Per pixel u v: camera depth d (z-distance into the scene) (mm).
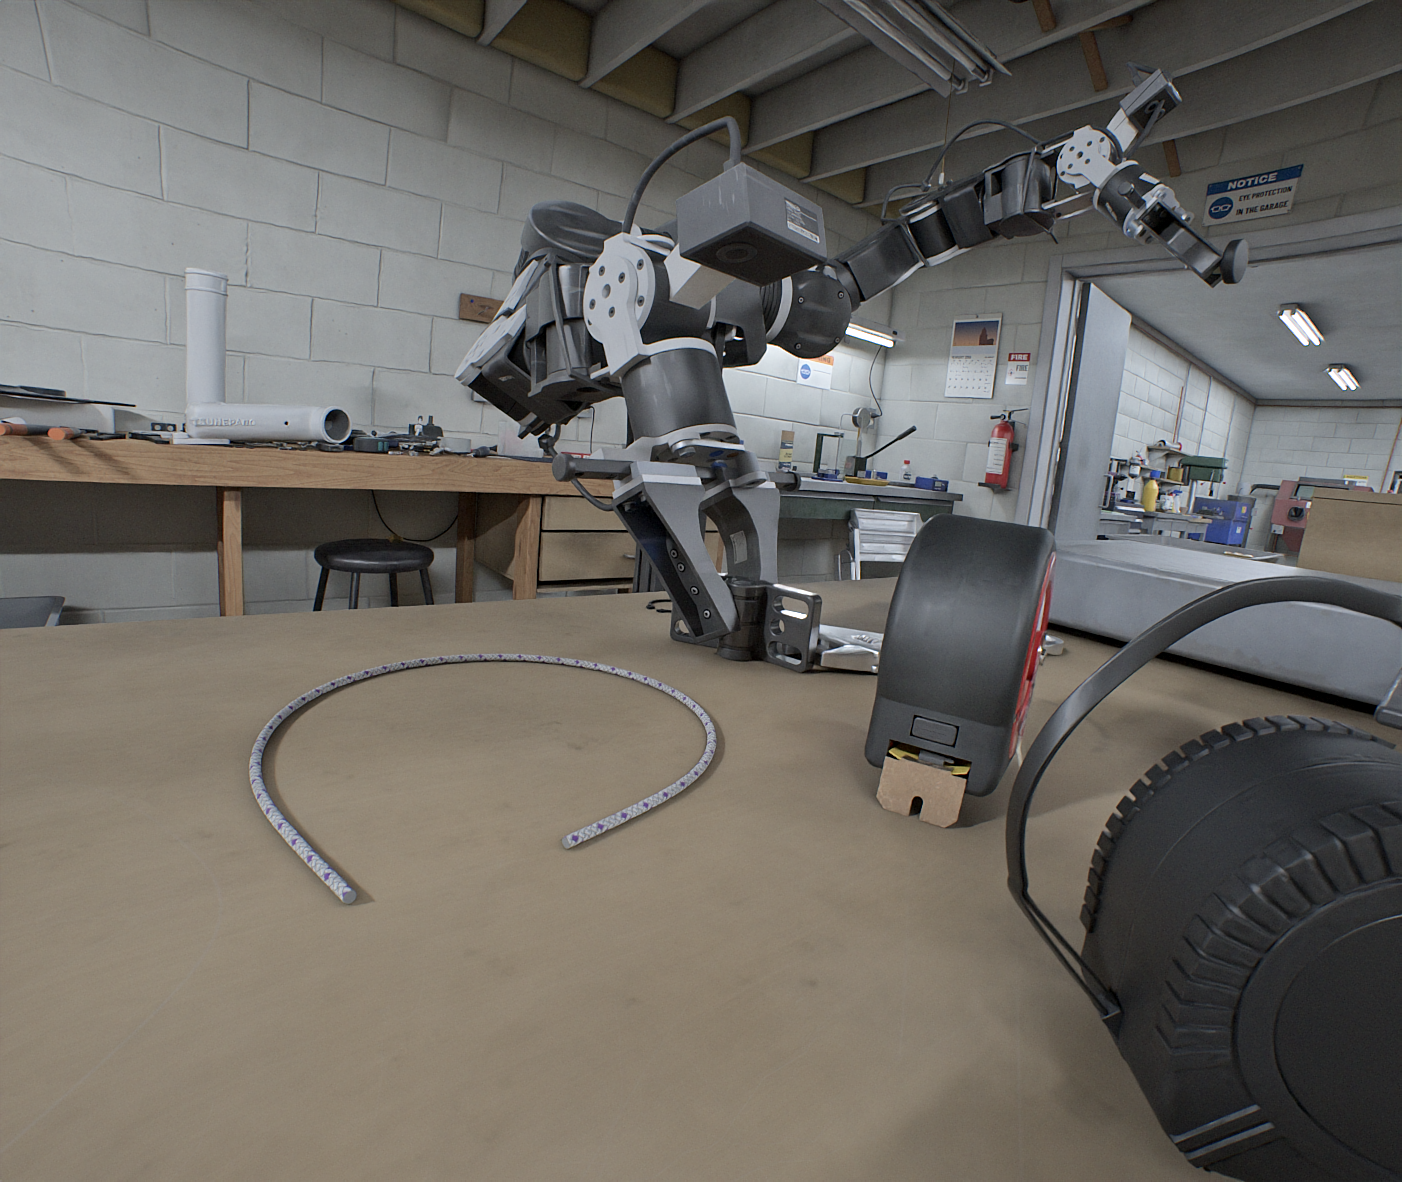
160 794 174
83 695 226
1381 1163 96
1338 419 8666
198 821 165
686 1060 115
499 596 2755
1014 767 256
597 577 2194
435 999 122
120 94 1725
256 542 2158
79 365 1777
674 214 2881
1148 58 2036
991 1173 98
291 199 2006
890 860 187
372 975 125
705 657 361
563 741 243
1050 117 2663
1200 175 2609
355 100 2051
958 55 1748
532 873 165
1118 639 456
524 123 2399
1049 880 181
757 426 3418
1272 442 9258
